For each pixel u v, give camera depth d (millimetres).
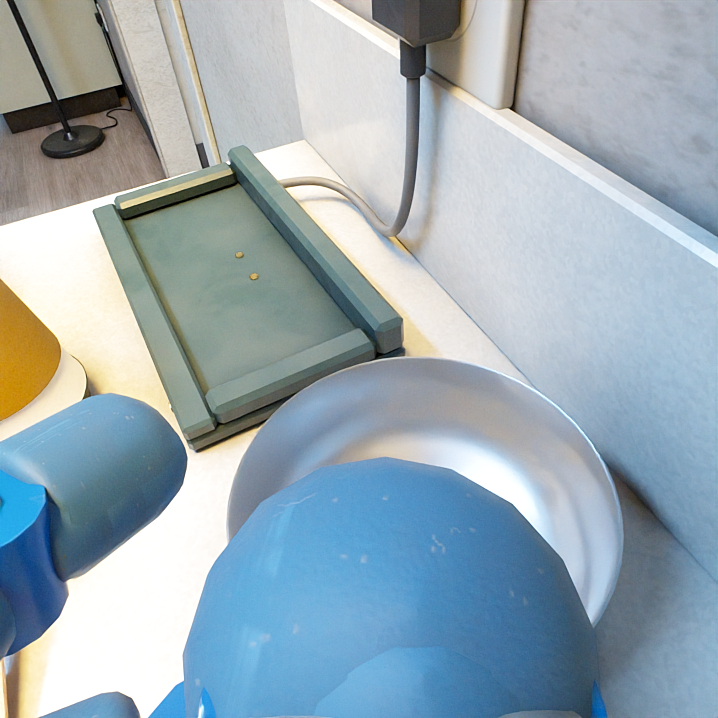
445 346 300
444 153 275
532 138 216
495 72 224
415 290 332
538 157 214
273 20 470
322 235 324
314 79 398
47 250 391
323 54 367
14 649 69
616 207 188
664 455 209
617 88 186
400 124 305
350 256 359
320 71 382
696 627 200
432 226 314
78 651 212
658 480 217
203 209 390
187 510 248
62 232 404
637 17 171
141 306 314
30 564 67
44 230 408
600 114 196
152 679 204
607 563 173
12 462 72
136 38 1899
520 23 213
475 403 232
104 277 365
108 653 211
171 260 354
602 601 160
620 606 207
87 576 231
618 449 233
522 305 260
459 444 240
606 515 184
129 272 336
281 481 224
